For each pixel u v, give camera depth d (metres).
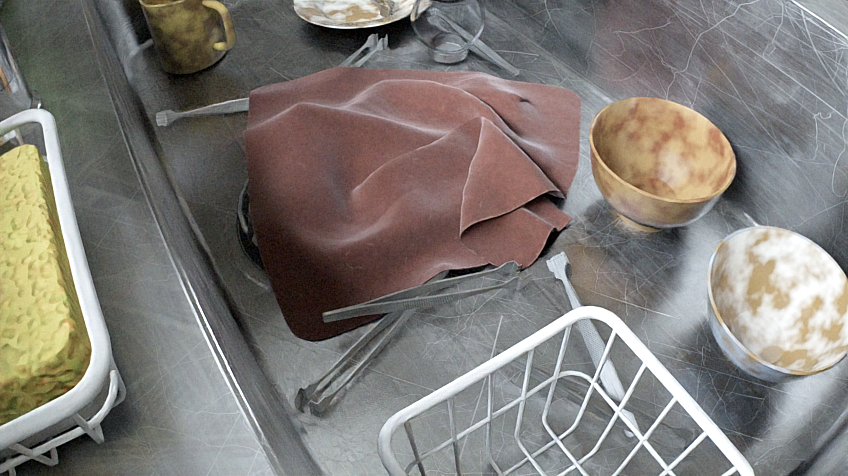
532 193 0.464
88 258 0.232
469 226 0.470
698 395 0.380
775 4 0.368
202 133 0.561
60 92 0.308
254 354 0.410
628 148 0.490
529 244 0.460
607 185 0.430
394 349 0.414
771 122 0.416
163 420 0.188
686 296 0.430
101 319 0.162
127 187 0.256
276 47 0.645
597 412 0.366
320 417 0.384
